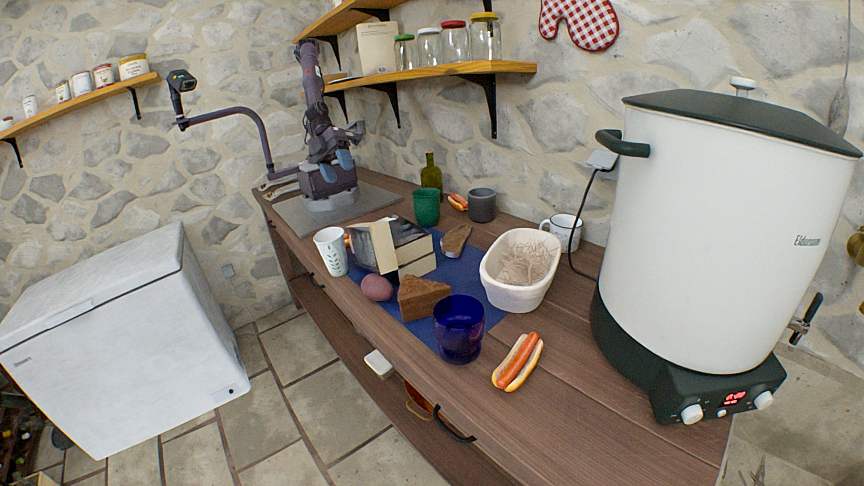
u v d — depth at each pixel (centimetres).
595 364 45.2
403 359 51.5
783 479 31.1
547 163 83.9
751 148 19.5
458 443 89.1
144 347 90.5
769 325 23.3
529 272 61.3
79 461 71.3
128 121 106.3
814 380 31.1
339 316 152.6
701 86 45.5
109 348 79.5
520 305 57.1
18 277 74.5
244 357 155.6
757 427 42.8
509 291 54.9
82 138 91.1
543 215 91.3
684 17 42.2
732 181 22.0
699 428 29.7
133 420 88.5
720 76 41.6
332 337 139.0
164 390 98.7
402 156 139.6
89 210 102.0
